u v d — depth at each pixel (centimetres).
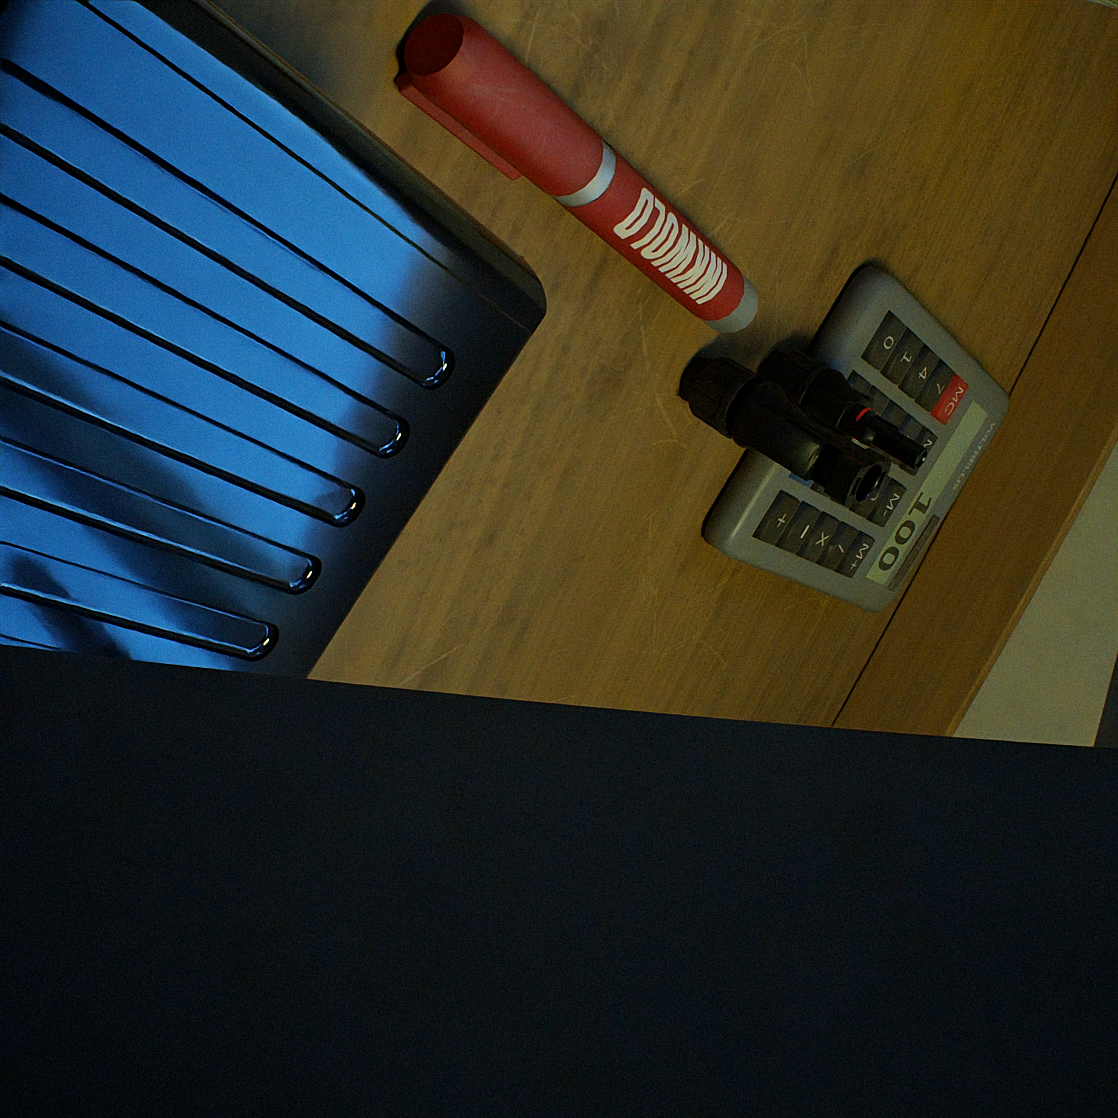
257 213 15.4
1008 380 56.4
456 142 26.5
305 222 16.0
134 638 17.6
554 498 35.9
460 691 37.7
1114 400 54.4
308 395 17.8
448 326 18.8
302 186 15.6
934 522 52.5
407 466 19.8
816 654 56.5
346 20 23.0
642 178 29.4
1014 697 58.9
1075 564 57.0
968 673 58.8
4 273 13.3
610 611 41.5
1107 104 49.3
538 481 35.0
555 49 27.1
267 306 16.3
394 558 32.3
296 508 18.7
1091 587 56.6
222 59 14.0
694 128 31.8
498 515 34.5
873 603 52.5
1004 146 44.5
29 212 13.3
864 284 40.9
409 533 32.3
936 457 49.6
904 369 43.6
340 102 23.9
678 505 41.0
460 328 19.0
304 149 15.4
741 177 34.3
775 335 39.8
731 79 31.8
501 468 33.5
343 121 15.9
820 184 37.2
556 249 30.6
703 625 46.8
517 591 37.1
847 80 35.4
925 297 46.0
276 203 15.5
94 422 15.4
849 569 48.6
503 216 28.7
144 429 16.0
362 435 19.0
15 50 12.1
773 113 33.8
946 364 45.8
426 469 20.2
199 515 17.5
